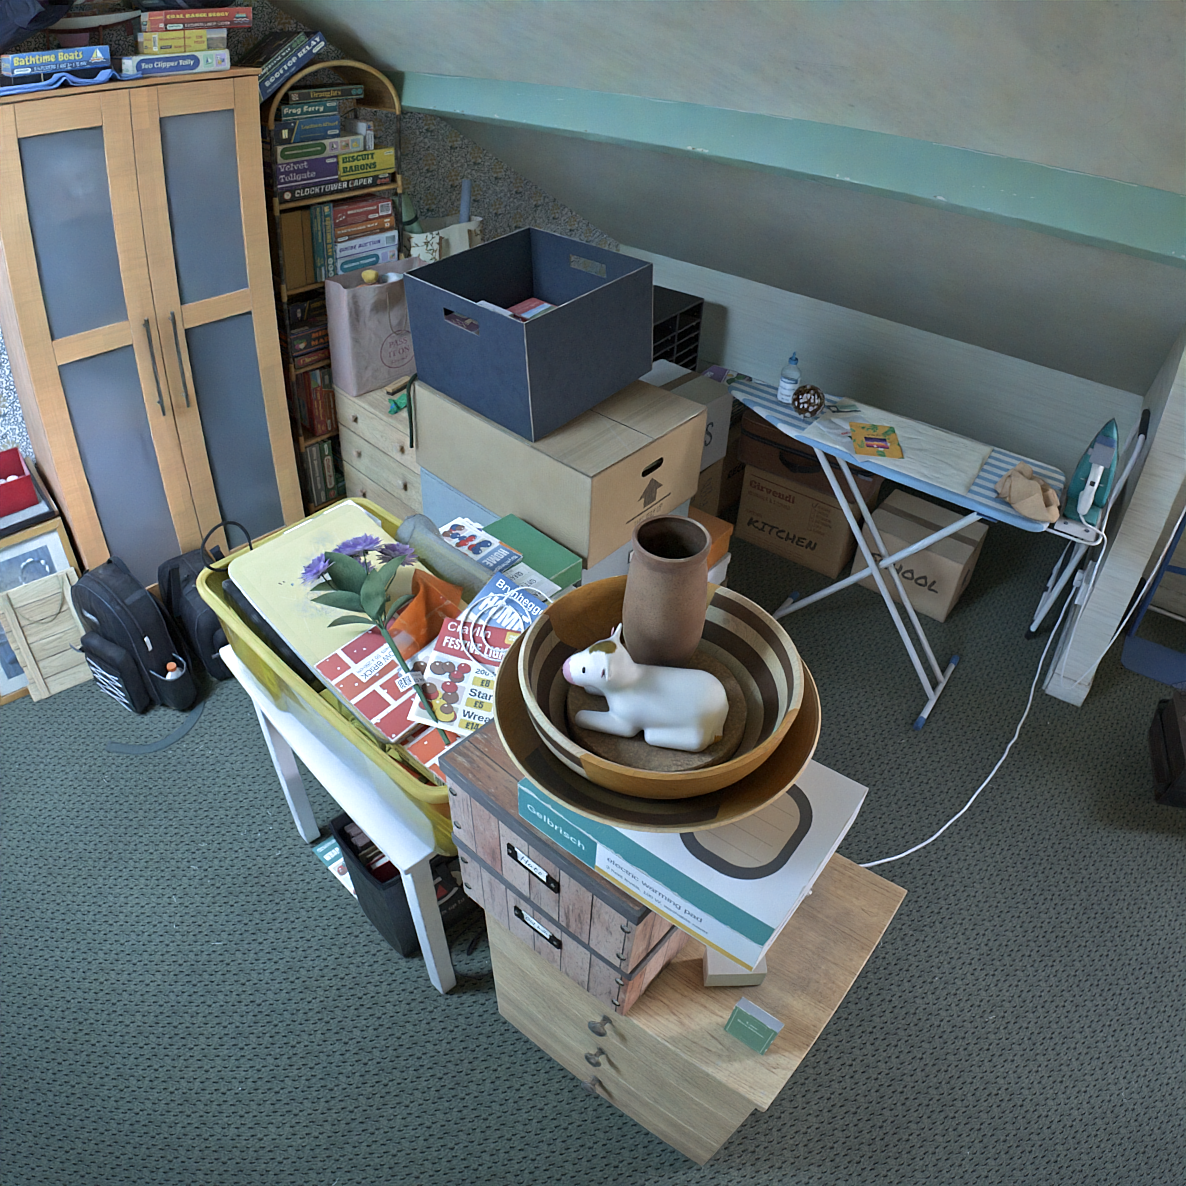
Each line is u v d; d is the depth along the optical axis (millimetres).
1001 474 1993
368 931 1456
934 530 2661
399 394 2810
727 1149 1009
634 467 1827
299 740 1247
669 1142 981
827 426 2230
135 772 1761
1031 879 1576
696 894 672
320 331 2799
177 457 2250
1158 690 2159
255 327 2374
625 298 1941
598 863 746
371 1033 1215
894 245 2536
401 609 1281
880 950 1442
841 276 3239
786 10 1425
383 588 1209
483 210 3721
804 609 2655
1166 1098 925
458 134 3471
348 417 2778
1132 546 1960
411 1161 951
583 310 1829
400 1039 1212
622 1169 971
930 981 1347
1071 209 1480
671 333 3752
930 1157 940
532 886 854
